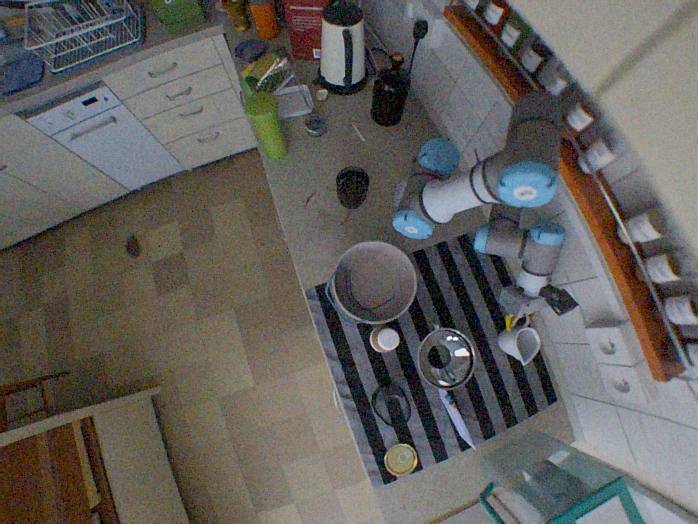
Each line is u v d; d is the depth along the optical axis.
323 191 0.712
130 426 1.123
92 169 1.291
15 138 0.942
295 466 1.328
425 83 0.744
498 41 0.382
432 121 0.773
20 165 1.058
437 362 0.610
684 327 0.296
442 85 0.674
